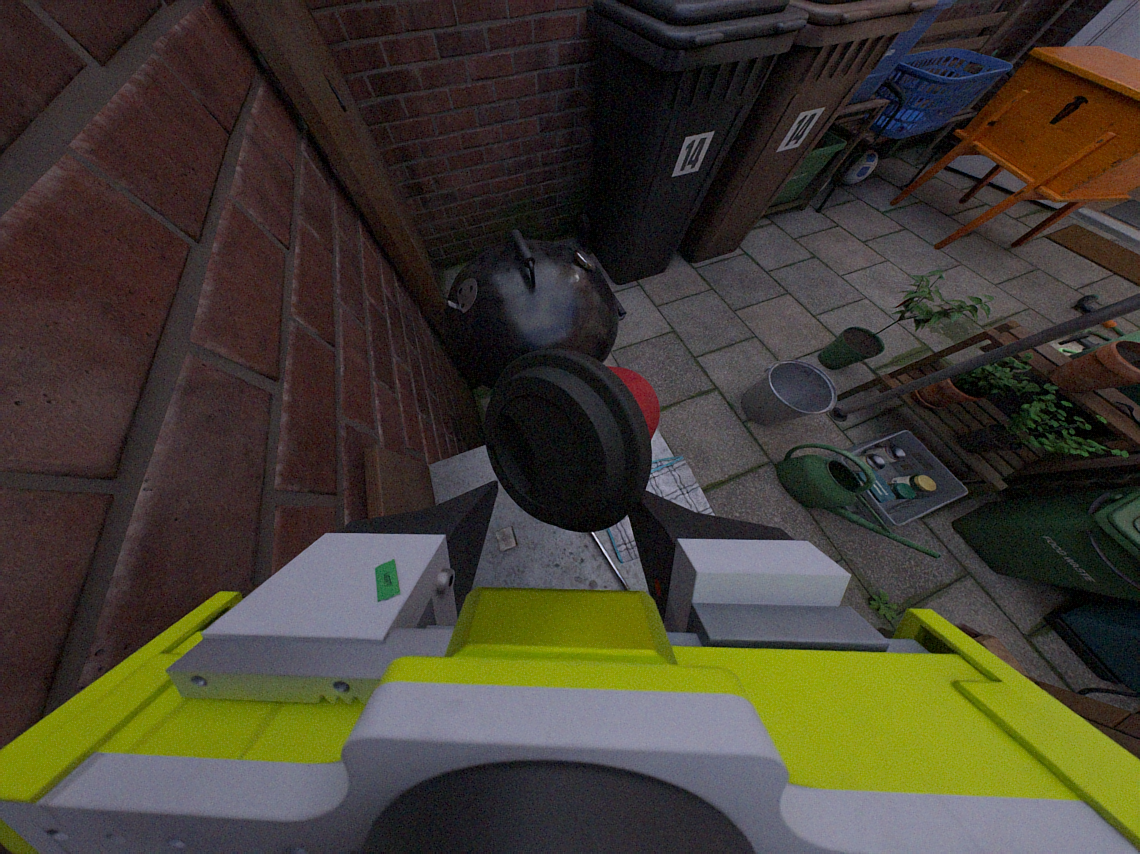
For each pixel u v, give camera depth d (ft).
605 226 5.246
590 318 1.849
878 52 3.383
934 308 5.248
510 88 4.067
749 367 4.788
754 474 3.984
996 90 6.737
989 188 6.959
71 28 0.608
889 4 2.897
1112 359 2.496
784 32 2.738
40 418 0.394
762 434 4.244
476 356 1.881
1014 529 3.072
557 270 1.847
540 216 5.932
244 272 0.842
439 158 4.493
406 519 0.282
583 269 1.927
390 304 2.091
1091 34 5.253
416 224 5.224
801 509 3.758
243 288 0.817
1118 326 4.950
